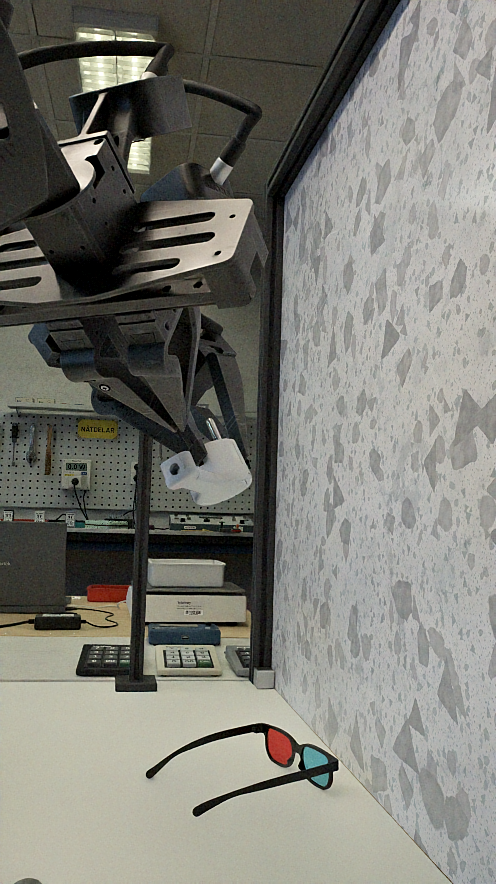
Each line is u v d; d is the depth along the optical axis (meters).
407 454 0.703
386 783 0.717
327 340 0.981
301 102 3.241
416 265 0.702
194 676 1.355
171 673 1.344
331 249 0.981
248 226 0.329
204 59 2.947
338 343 0.933
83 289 0.334
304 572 1.041
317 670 0.958
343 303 0.920
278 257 1.262
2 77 0.271
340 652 0.871
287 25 2.727
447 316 0.632
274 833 0.656
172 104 0.380
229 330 4.431
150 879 0.569
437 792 0.610
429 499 0.650
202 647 1.461
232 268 0.318
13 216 0.302
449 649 0.601
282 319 1.247
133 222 0.357
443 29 0.666
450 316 0.626
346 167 0.933
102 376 0.375
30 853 0.604
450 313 0.626
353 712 0.818
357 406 0.850
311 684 0.982
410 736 0.667
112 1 2.628
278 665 1.166
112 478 4.246
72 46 0.391
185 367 0.405
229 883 0.566
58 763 0.814
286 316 1.219
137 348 0.362
